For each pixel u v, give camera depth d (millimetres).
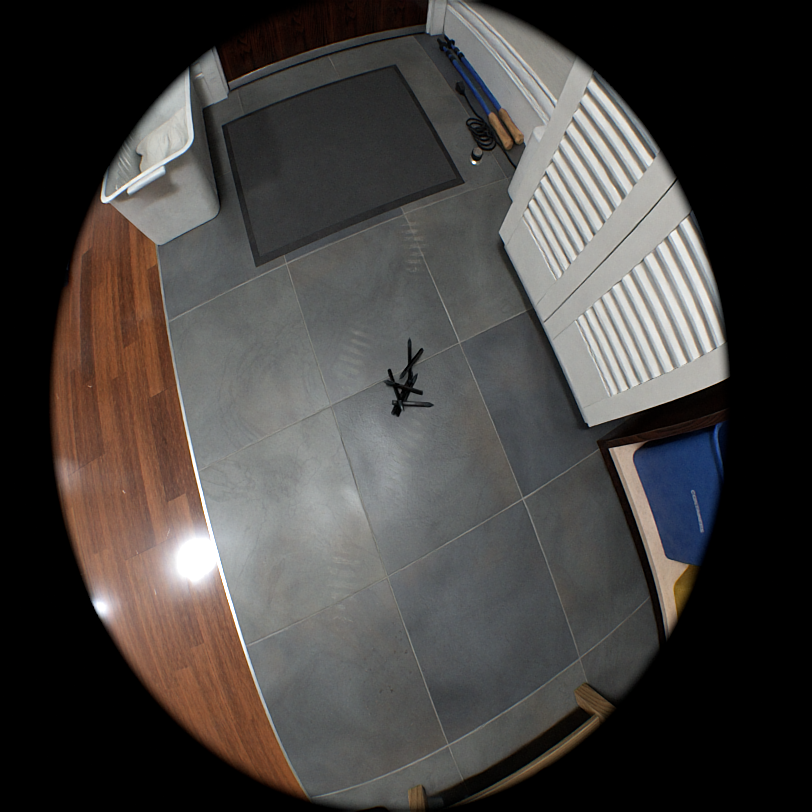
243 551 741
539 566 756
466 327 876
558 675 701
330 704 677
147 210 767
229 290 878
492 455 808
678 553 617
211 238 911
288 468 785
